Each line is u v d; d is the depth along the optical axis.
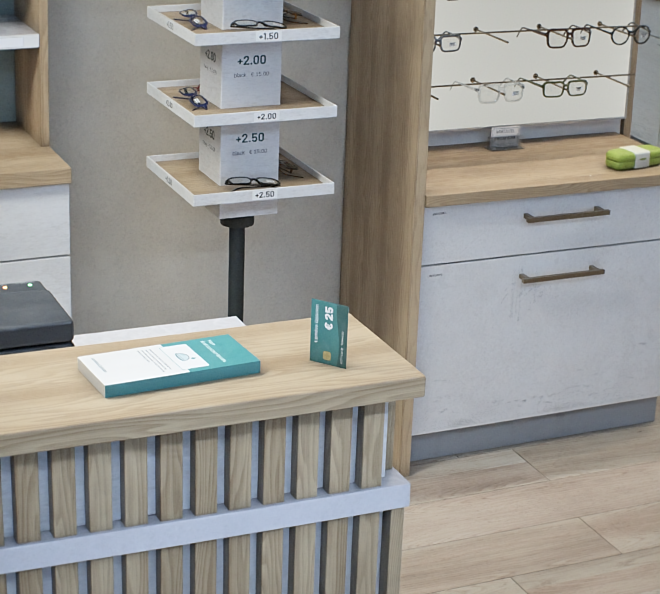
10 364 2.155
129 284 4.314
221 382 2.127
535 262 4.310
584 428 4.626
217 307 4.438
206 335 2.274
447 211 4.154
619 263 4.420
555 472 4.391
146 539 2.112
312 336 2.193
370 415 2.194
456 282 4.233
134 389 2.082
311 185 3.842
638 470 4.417
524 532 4.075
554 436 4.592
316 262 4.513
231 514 2.150
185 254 4.350
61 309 2.416
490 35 4.326
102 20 4.054
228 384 2.121
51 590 2.114
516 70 4.491
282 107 3.827
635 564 3.938
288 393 2.102
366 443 2.206
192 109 3.782
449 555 3.955
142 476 2.088
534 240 4.287
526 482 4.331
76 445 2.001
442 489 4.279
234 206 3.890
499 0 4.401
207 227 4.350
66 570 2.088
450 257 4.202
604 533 4.080
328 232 4.497
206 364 2.136
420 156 4.047
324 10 4.281
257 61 3.794
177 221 4.310
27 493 2.031
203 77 3.881
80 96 4.096
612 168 4.369
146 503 2.103
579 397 4.513
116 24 4.072
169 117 4.208
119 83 4.125
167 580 2.153
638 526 4.119
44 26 3.733
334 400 2.126
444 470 4.383
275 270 4.471
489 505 4.204
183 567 2.182
